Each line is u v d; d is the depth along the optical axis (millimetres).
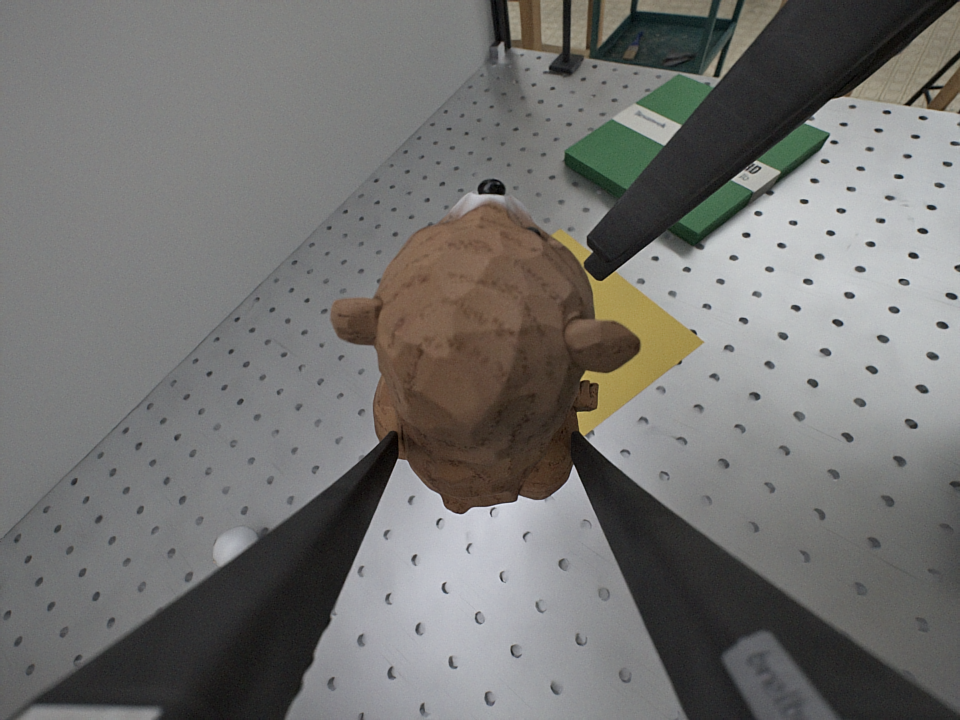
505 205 119
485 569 471
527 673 418
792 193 638
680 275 607
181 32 523
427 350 99
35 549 599
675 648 75
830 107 709
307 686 450
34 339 543
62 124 476
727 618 65
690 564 78
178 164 585
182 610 67
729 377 521
